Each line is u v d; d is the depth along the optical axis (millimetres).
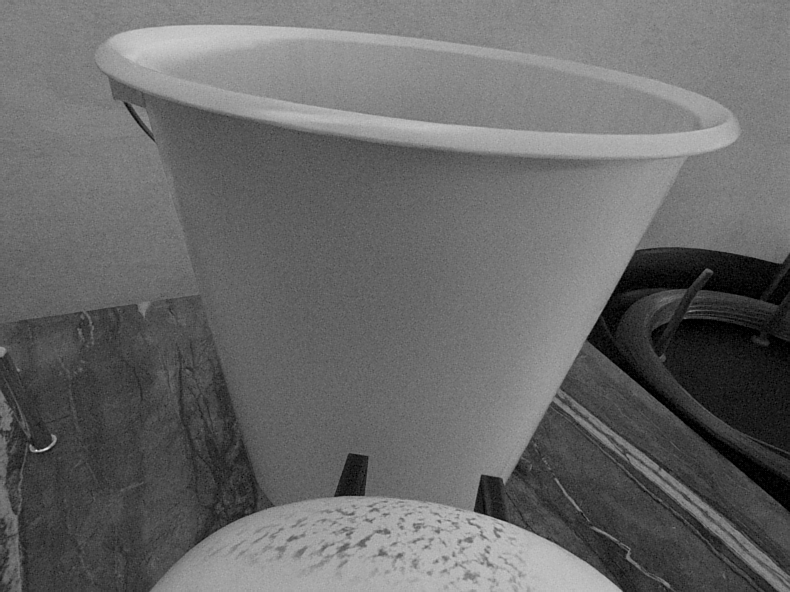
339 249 145
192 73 244
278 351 187
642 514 321
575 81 292
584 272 166
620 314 882
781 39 1407
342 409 196
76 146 839
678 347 810
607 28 1143
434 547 50
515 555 52
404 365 174
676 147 127
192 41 241
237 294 181
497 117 336
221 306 197
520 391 204
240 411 254
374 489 234
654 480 346
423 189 128
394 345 168
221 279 183
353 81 333
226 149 139
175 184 175
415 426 199
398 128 109
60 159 841
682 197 1652
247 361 207
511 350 179
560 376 227
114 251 969
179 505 294
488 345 173
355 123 109
